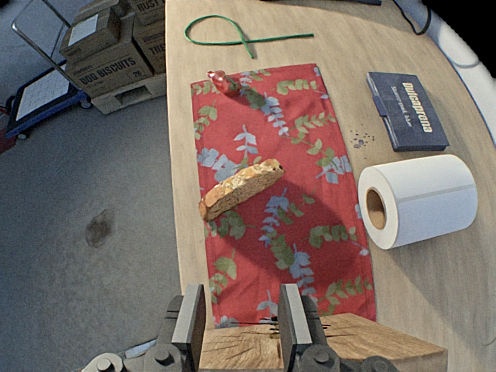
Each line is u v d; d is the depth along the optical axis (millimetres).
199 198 313
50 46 1249
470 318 230
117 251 1297
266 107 304
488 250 229
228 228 301
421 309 248
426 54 256
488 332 220
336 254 274
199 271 306
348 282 269
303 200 286
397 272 258
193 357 93
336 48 290
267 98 304
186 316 100
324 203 281
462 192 176
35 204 1464
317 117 289
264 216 294
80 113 1455
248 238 296
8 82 1416
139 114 1348
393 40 270
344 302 268
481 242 233
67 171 1424
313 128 289
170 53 346
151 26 876
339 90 286
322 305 273
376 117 274
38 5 817
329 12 296
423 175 187
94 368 78
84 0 953
